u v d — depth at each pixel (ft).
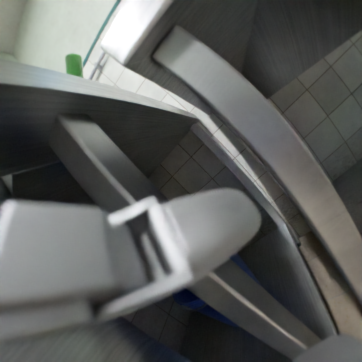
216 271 0.379
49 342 0.196
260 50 0.773
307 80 1.574
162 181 2.753
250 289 0.417
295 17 0.392
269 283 1.514
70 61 2.532
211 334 1.468
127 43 0.321
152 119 0.946
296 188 0.379
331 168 1.812
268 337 0.399
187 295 1.626
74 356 0.206
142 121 0.859
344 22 0.266
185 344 1.566
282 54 0.643
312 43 0.431
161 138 1.458
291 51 0.569
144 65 0.402
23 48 2.811
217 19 0.425
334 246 0.386
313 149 1.833
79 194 0.891
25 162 0.371
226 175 2.376
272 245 1.972
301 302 1.059
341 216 0.354
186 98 0.906
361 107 1.417
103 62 2.329
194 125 2.087
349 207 1.308
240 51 0.852
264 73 0.993
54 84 0.306
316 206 0.373
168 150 2.228
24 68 0.256
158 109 0.892
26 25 2.543
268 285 1.502
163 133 1.378
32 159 0.389
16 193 0.412
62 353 0.197
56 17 2.261
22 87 0.229
